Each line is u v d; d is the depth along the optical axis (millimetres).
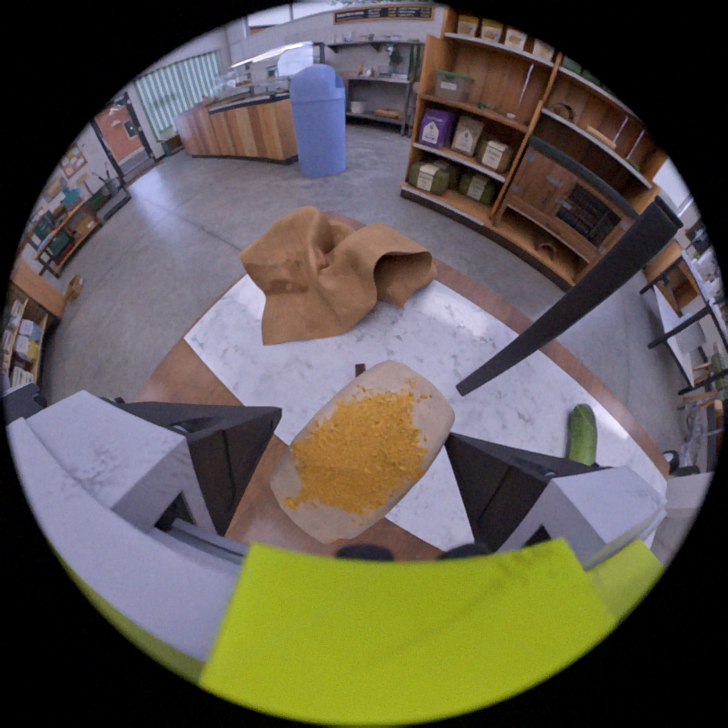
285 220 256
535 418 246
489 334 290
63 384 871
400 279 241
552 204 926
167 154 2797
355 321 255
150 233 1485
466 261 1321
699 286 541
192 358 265
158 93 1439
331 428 81
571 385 265
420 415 87
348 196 1568
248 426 64
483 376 200
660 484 185
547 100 586
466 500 69
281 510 205
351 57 1709
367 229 223
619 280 62
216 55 1518
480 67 638
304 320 281
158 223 1545
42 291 809
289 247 268
